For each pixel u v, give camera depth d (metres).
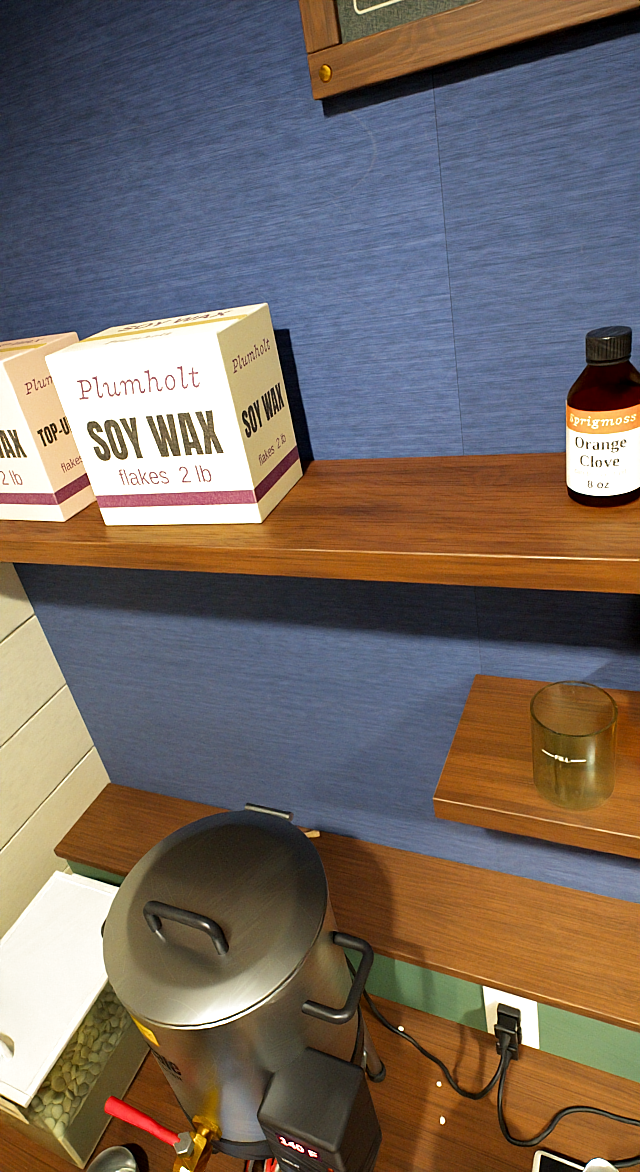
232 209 0.675
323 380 0.729
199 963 0.641
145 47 0.631
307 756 1.062
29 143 0.725
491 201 0.583
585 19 0.482
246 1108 0.681
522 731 0.745
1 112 0.720
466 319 0.640
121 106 0.667
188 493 0.670
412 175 0.597
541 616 0.770
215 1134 0.704
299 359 0.728
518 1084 0.914
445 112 0.564
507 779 0.694
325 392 0.735
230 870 0.722
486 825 0.681
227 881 0.710
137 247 0.737
